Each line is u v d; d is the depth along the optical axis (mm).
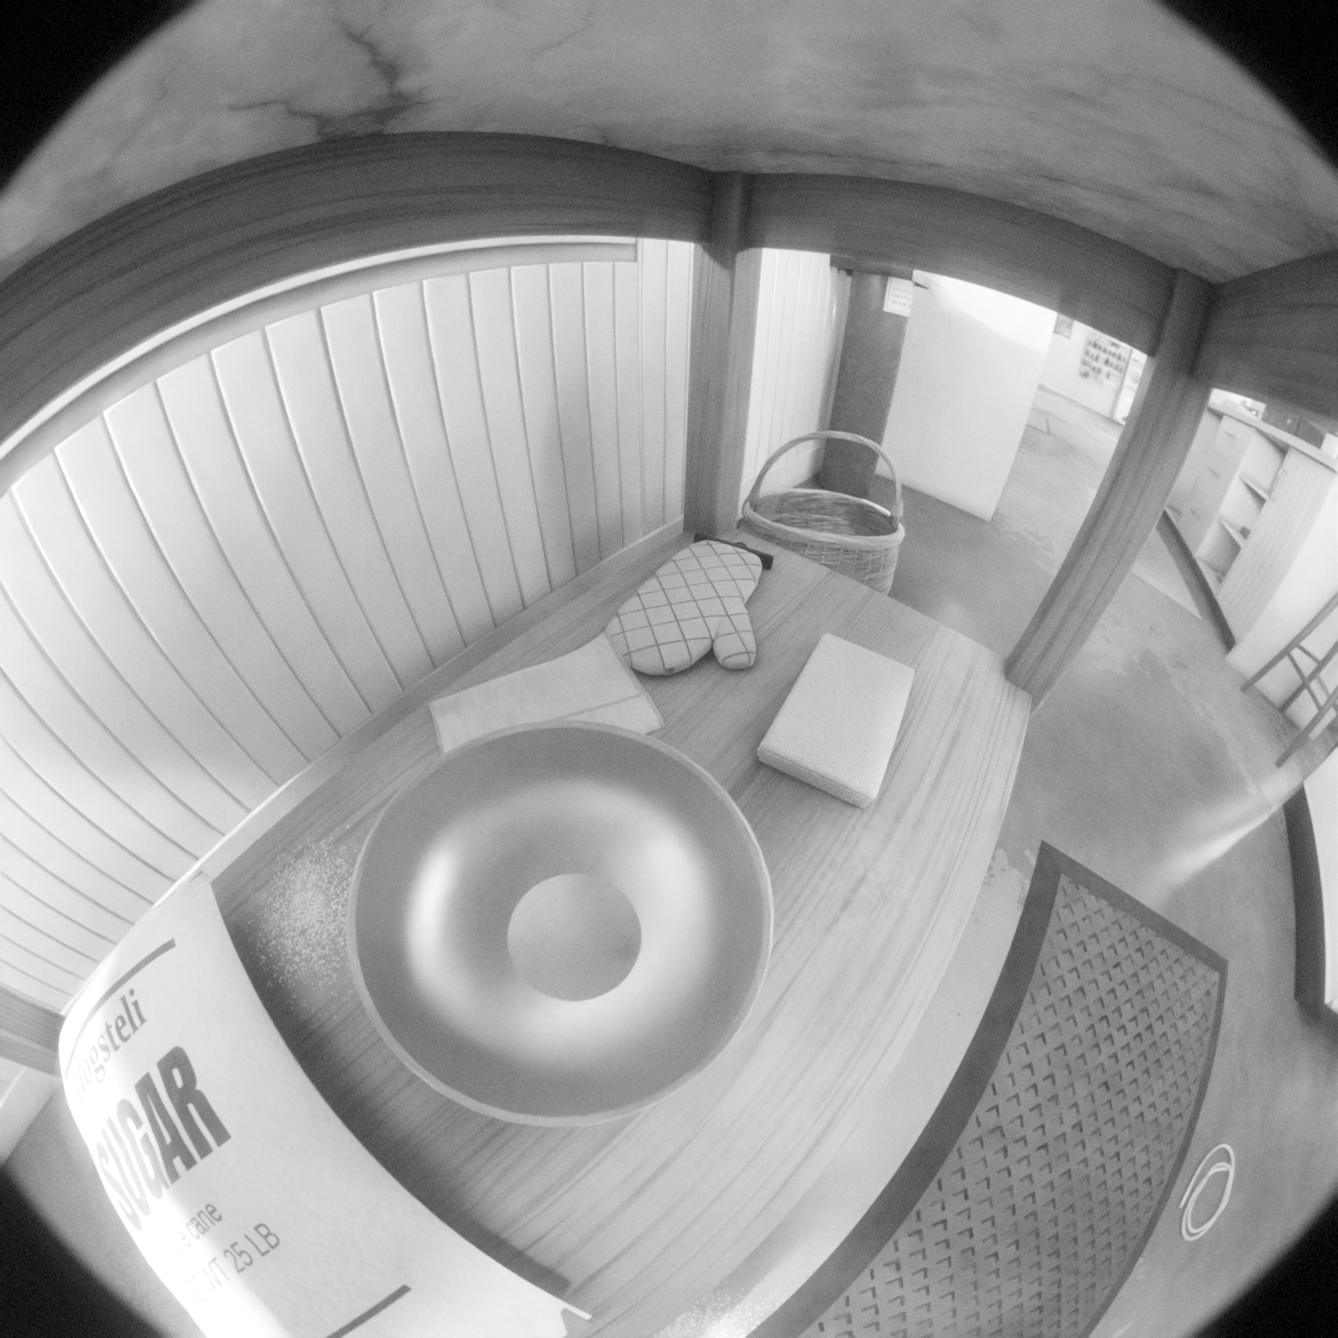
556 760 380
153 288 95
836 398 1229
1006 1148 305
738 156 298
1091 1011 404
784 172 339
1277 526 716
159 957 180
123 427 189
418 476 523
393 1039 193
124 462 207
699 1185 210
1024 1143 297
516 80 116
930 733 498
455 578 657
